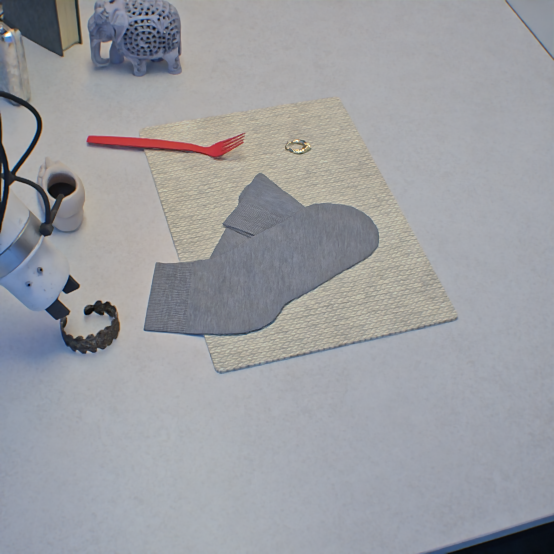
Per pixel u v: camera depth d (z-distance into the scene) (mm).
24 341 1020
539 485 930
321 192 1181
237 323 1037
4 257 912
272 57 1365
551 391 1005
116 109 1276
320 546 881
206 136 1241
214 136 1241
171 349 1022
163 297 1065
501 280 1105
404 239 1135
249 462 936
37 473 917
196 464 932
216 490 914
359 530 893
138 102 1288
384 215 1160
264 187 1165
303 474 930
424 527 897
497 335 1052
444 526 898
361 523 898
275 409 978
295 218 1137
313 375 1007
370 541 886
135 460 932
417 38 1412
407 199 1186
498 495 922
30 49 1358
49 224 936
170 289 1072
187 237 1123
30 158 1208
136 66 1314
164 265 1095
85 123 1255
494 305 1080
